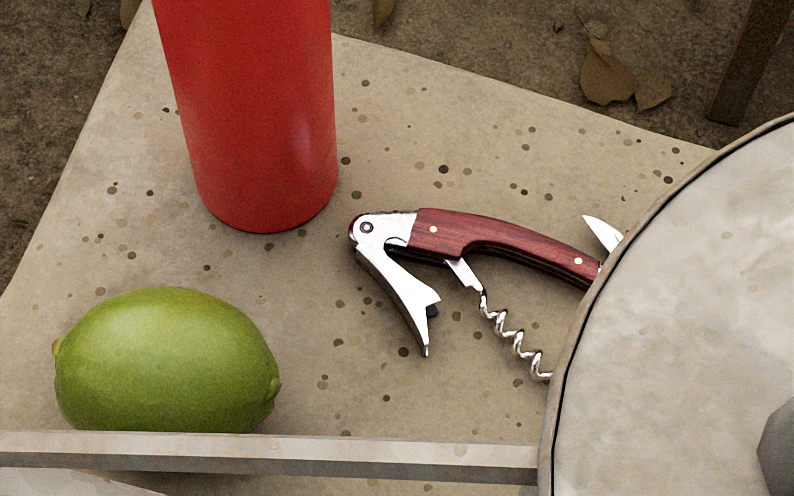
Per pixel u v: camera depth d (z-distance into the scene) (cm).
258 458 23.3
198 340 38.8
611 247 46.8
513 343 44.5
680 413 21.0
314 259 47.0
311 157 44.2
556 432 22.1
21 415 43.8
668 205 23.9
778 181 23.5
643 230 23.6
